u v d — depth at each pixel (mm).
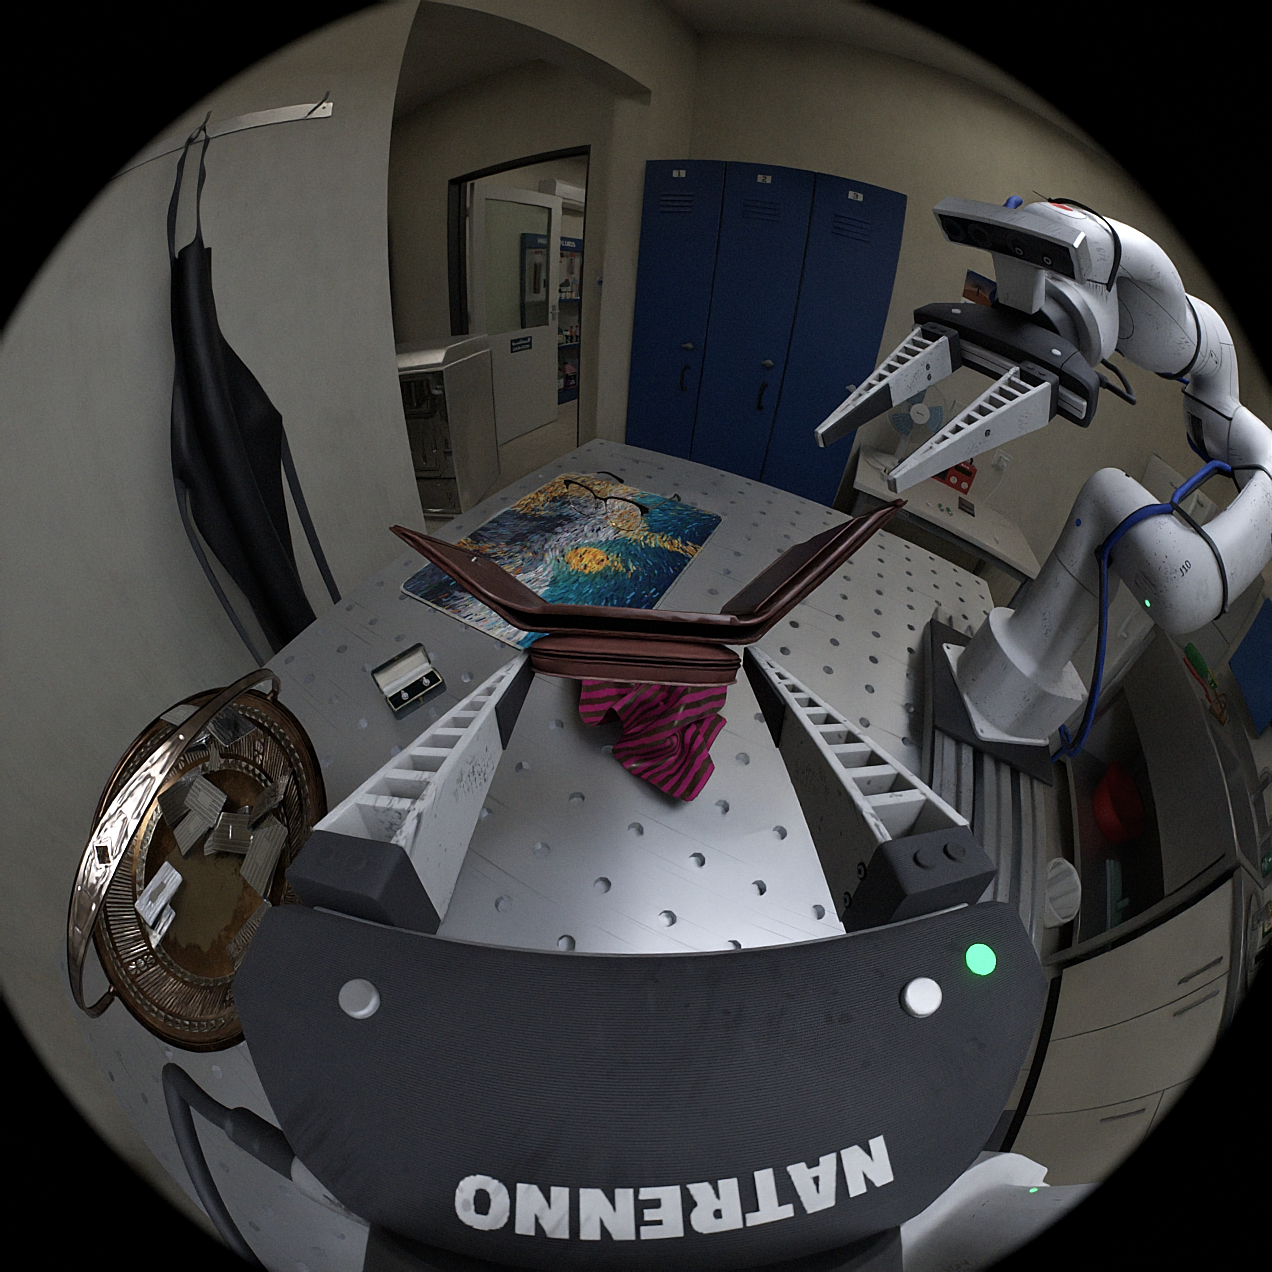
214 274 264
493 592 156
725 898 285
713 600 506
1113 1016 327
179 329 261
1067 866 811
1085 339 94
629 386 1545
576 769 351
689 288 1162
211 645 606
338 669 402
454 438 1908
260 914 176
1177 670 592
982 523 1215
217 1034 98
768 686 132
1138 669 826
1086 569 218
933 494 1306
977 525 1189
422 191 1398
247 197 196
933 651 409
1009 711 313
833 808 83
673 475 740
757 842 315
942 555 1716
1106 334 85
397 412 799
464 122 958
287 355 498
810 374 1194
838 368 1130
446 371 1639
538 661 143
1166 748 586
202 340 299
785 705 118
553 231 2212
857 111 471
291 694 375
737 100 641
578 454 785
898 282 1042
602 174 1158
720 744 375
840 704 412
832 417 169
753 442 1474
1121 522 161
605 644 141
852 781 80
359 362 644
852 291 918
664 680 139
